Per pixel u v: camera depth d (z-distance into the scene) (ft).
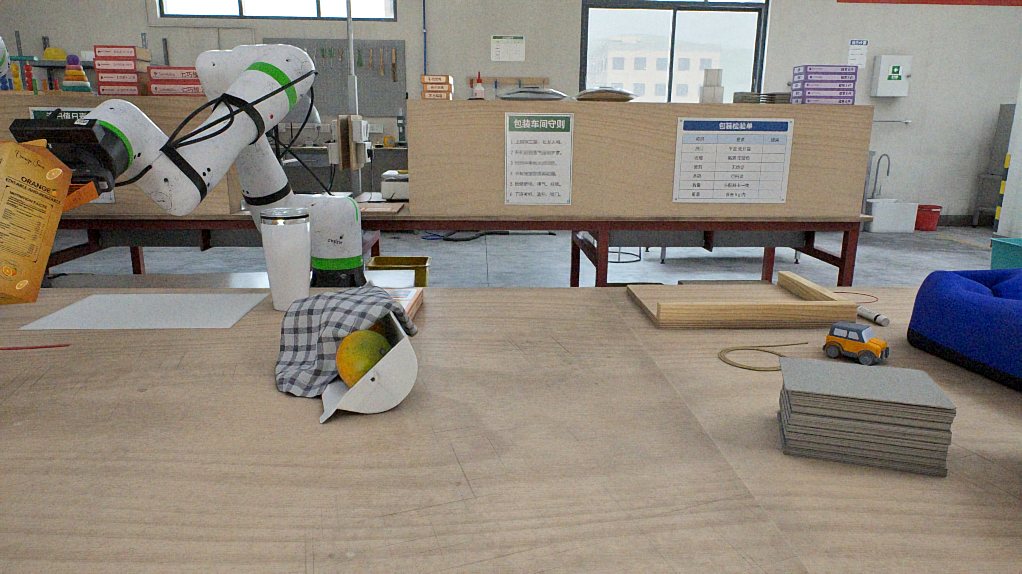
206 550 1.890
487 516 2.067
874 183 24.869
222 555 1.869
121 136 3.792
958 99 24.461
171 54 22.774
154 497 2.151
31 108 7.472
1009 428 2.710
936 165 25.001
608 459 2.426
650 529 2.010
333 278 5.907
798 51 23.778
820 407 2.399
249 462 2.378
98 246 8.910
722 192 8.085
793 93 8.407
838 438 2.405
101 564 1.826
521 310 4.339
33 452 2.432
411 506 2.116
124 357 3.409
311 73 4.815
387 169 24.037
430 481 2.265
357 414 2.776
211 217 7.849
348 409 2.727
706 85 8.165
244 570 1.808
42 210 3.079
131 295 4.600
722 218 8.156
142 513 2.064
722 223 8.271
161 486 2.216
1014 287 3.615
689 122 7.868
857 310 4.289
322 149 21.526
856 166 8.100
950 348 3.394
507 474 2.315
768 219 8.187
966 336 3.272
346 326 3.049
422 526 2.012
